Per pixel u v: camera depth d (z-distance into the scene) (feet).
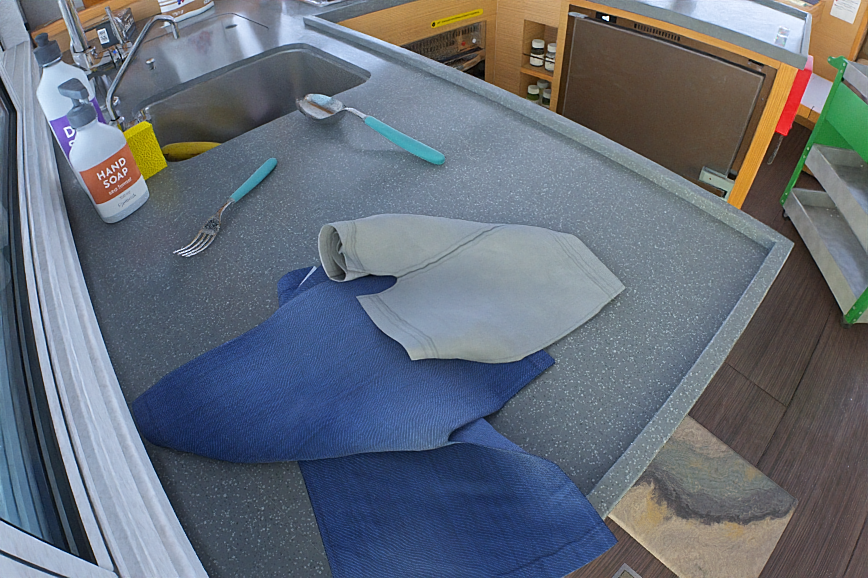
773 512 3.468
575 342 1.308
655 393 1.183
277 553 0.923
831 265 4.990
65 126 1.622
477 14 4.431
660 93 3.983
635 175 1.859
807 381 4.394
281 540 0.944
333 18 3.423
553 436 1.116
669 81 3.858
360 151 1.999
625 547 3.449
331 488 1.024
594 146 1.976
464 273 1.471
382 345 1.233
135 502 0.794
